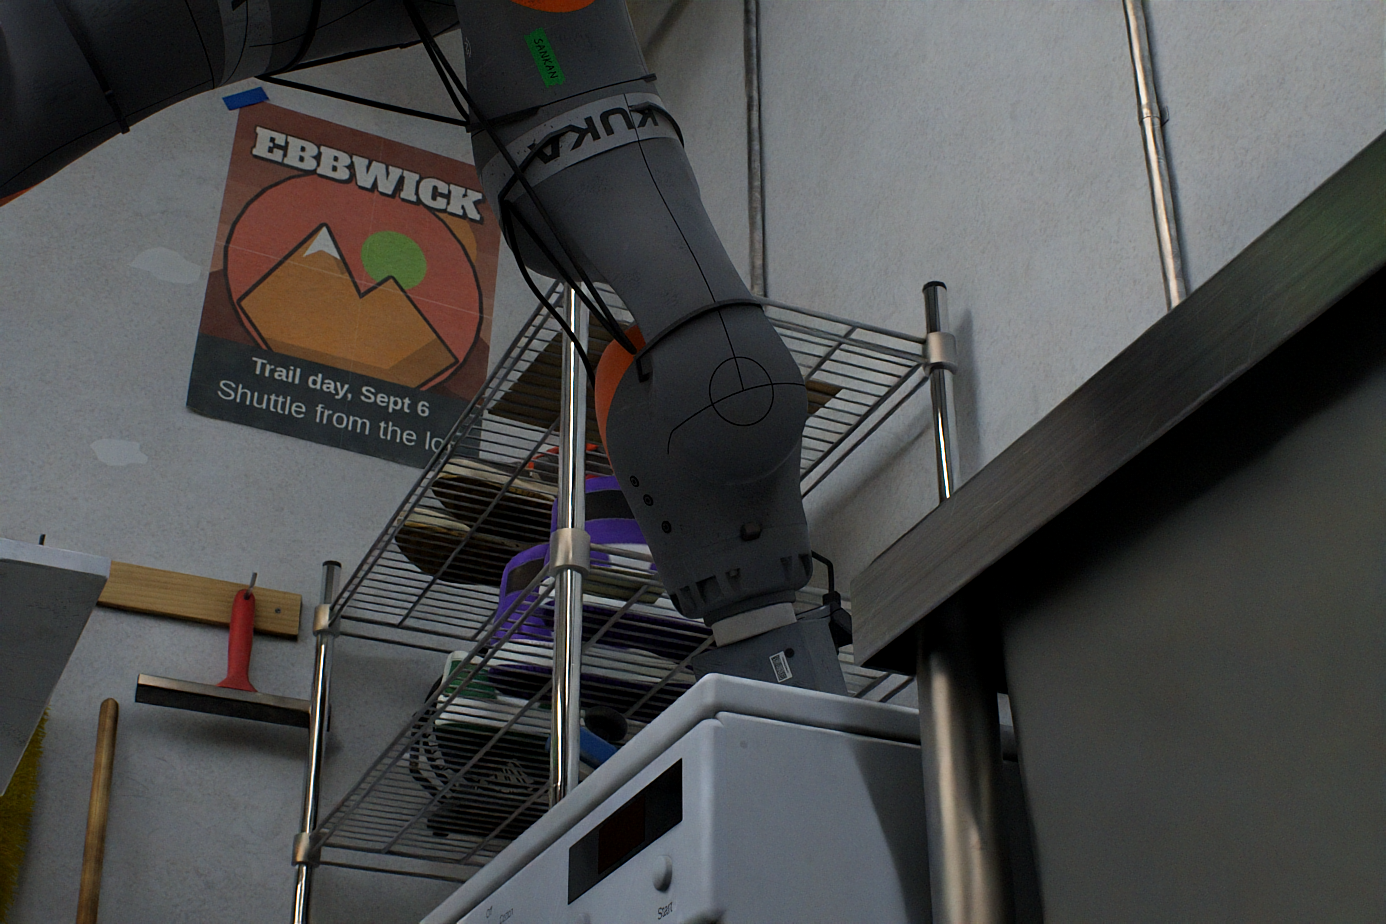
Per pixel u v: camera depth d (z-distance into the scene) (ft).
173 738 8.322
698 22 10.115
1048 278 6.441
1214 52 5.825
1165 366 2.550
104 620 8.426
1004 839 2.971
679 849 3.111
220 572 8.745
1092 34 6.487
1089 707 2.789
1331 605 2.373
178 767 8.276
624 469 4.234
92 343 8.983
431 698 6.800
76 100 4.040
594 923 3.381
